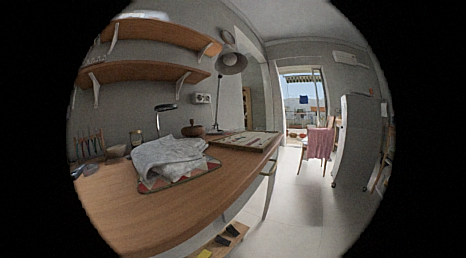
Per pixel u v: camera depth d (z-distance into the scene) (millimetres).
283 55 1813
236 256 265
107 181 62
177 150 183
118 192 58
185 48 452
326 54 1006
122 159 178
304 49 1374
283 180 1074
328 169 955
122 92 227
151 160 121
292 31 1133
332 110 1390
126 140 275
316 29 637
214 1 426
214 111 741
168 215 63
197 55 544
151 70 260
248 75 2901
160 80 382
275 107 2290
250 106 3029
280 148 2306
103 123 158
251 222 570
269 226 493
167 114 455
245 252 294
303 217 457
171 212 68
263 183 1097
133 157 146
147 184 102
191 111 580
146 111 356
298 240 264
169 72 335
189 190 111
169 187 111
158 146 213
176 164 149
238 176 145
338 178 549
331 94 1317
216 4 478
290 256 158
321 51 1069
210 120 715
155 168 125
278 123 2279
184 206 81
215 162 194
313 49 1202
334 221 214
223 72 376
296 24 827
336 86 1155
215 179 140
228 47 309
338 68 926
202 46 481
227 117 871
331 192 543
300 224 402
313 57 1311
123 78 194
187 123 564
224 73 379
